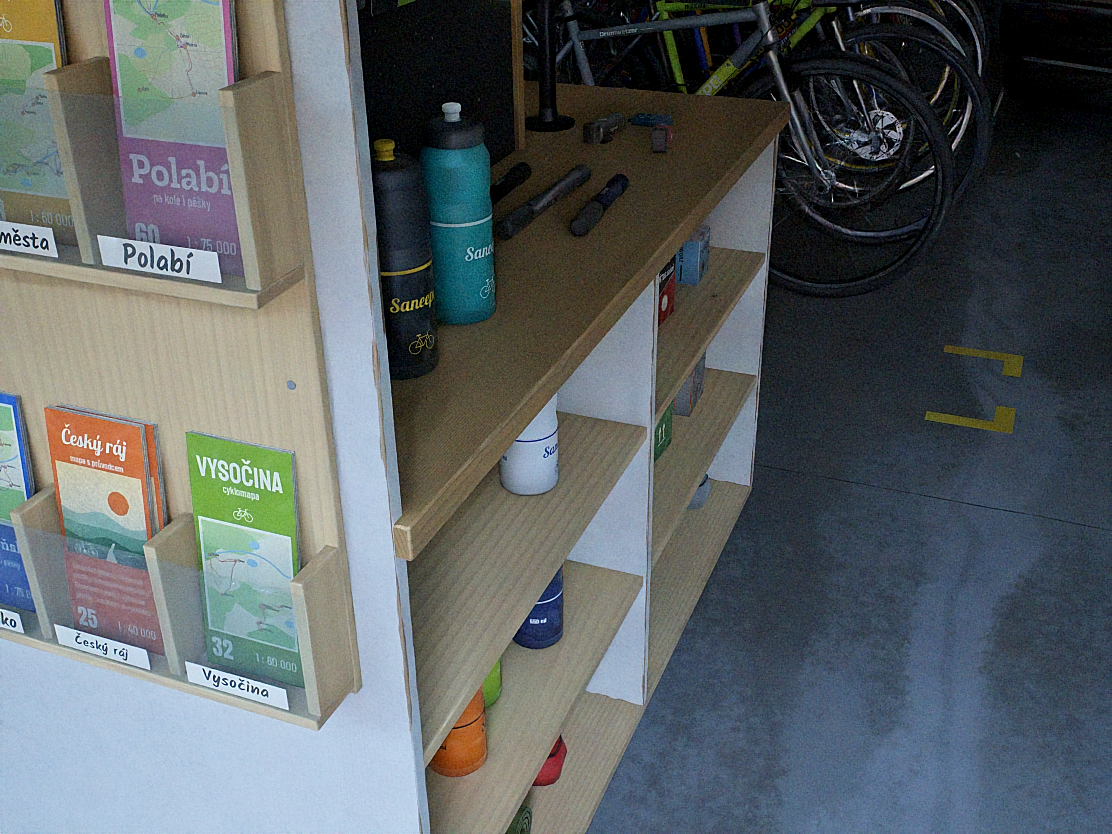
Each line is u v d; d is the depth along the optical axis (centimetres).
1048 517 254.3
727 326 231.8
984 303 352.0
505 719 152.0
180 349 95.2
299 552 99.0
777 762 194.1
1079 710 203.5
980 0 480.9
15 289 99.1
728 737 199.1
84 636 106.8
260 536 99.3
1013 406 297.1
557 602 161.4
